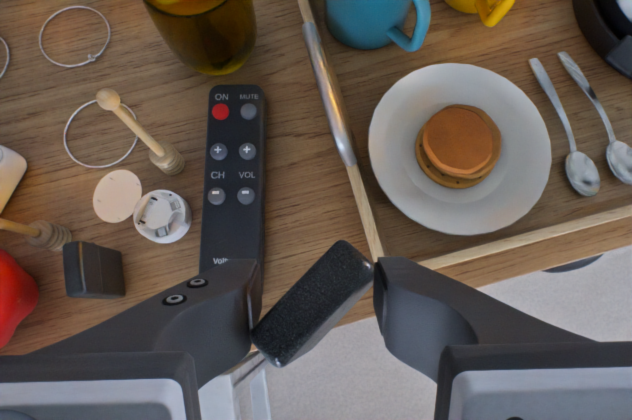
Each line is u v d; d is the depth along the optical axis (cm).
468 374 5.3
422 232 31.8
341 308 10.9
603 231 32.7
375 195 32.4
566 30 36.3
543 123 32.1
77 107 34.4
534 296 112.7
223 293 9.8
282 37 36.3
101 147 33.6
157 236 30.6
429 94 33.7
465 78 33.5
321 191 33.1
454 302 9.3
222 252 29.7
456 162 30.2
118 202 29.4
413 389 106.5
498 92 33.3
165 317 8.6
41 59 35.4
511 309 8.9
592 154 33.6
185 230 31.6
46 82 34.9
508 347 5.8
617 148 33.3
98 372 5.3
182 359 5.6
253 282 11.1
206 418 60.8
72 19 36.3
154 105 34.5
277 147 33.9
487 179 32.4
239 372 69.0
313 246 32.0
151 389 5.0
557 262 32.1
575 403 5.1
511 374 5.3
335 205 32.8
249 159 31.3
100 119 34.2
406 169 32.5
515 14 36.6
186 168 33.3
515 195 31.5
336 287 10.0
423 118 33.5
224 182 30.9
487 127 30.9
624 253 115.9
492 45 35.8
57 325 30.3
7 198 31.7
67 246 26.0
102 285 27.7
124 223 32.2
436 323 9.6
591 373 5.3
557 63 35.5
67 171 33.1
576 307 112.2
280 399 105.4
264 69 35.5
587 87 34.0
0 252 27.1
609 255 115.7
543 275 114.0
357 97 34.4
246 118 32.0
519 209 30.8
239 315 10.4
